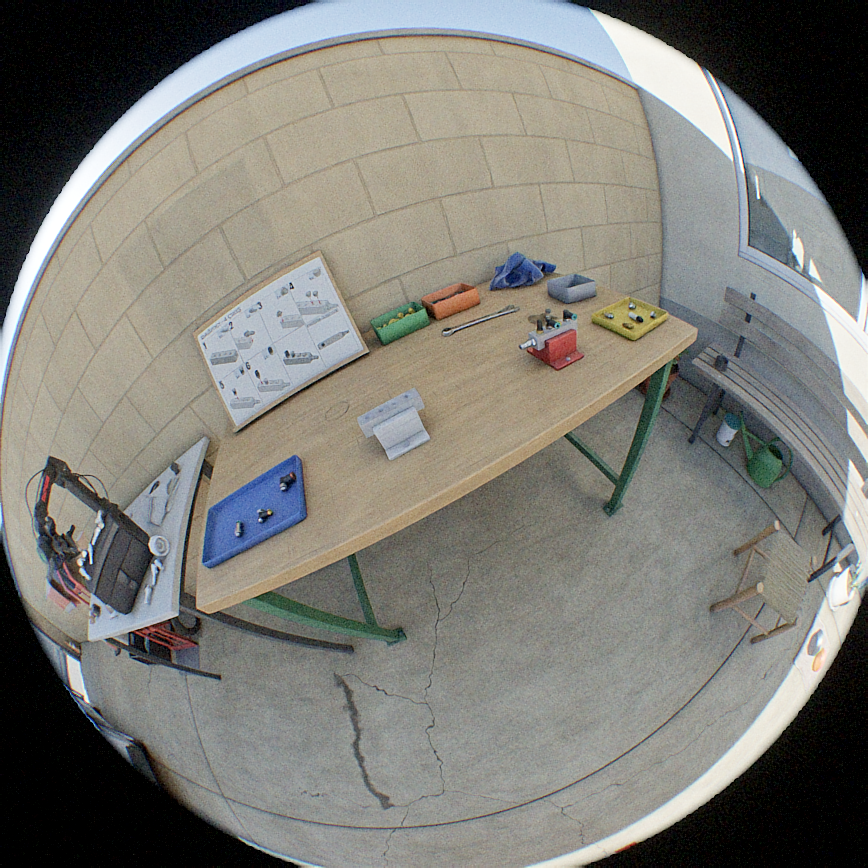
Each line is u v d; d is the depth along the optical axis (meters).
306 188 0.482
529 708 0.646
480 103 0.426
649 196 0.805
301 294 0.621
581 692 0.629
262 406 0.657
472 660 0.840
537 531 1.137
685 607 0.676
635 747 0.357
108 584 0.250
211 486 0.527
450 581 1.092
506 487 1.331
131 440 0.586
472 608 0.989
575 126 0.519
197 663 0.889
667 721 0.379
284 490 0.432
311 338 0.654
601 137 0.559
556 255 0.896
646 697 0.504
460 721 0.667
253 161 0.356
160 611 0.303
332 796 0.379
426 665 0.861
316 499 0.411
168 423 0.652
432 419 0.461
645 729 0.401
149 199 0.236
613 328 0.491
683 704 0.395
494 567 1.085
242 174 0.367
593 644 0.745
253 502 0.443
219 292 0.544
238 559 0.364
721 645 0.475
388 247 0.686
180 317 0.514
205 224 0.404
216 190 0.357
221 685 0.804
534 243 0.835
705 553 0.771
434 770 0.512
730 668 0.373
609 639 0.735
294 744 0.597
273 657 0.950
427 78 0.324
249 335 0.608
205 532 0.400
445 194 0.633
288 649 0.979
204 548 0.375
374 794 0.415
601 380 0.416
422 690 0.787
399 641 0.949
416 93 0.364
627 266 1.051
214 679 0.827
